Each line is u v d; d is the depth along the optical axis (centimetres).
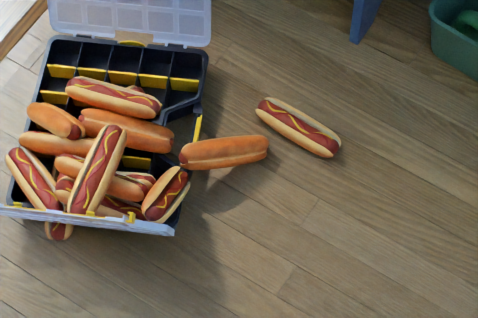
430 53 182.6
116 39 185.3
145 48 178.8
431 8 173.2
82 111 166.5
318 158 173.9
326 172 172.8
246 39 184.7
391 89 179.5
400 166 173.0
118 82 179.6
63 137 162.0
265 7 187.6
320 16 186.5
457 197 170.3
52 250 167.6
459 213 169.0
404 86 179.8
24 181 163.8
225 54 183.4
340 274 164.8
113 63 181.1
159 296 163.8
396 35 184.4
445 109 177.6
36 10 188.0
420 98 178.6
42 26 186.9
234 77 181.2
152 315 162.4
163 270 165.8
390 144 174.8
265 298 163.3
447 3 178.5
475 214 168.8
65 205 161.4
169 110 173.5
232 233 168.3
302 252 166.5
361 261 165.7
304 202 170.4
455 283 163.7
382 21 185.8
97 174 155.5
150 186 163.2
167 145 168.0
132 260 166.6
